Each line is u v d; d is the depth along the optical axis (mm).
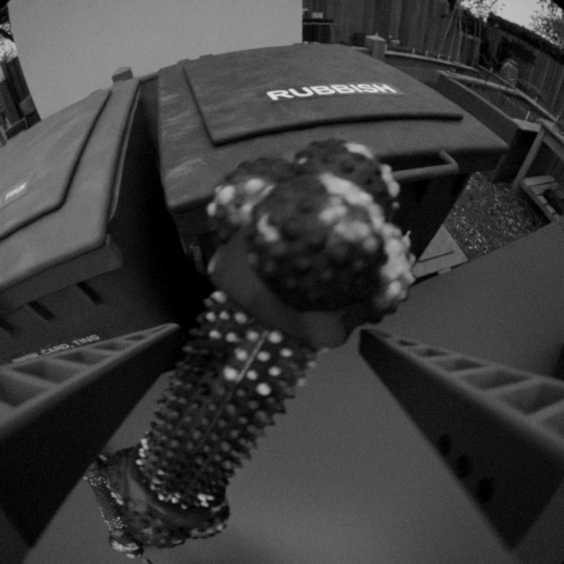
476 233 1595
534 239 560
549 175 1662
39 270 251
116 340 67
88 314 399
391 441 360
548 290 478
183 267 969
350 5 2465
